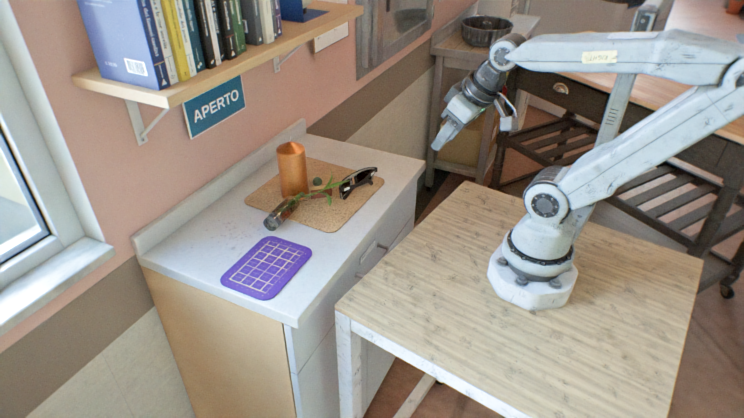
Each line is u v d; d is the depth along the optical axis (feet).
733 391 5.995
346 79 5.695
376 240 4.151
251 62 2.980
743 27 19.460
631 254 3.618
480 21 8.298
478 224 3.915
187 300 3.515
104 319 3.400
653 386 2.703
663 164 7.462
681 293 3.290
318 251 3.535
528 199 2.916
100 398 3.561
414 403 5.334
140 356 3.820
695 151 5.467
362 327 3.146
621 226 7.800
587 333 3.007
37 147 2.861
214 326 3.544
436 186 9.790
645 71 2.257
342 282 3.701
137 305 3.647
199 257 3.478
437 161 9.284
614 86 3.115
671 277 3.418
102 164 3.066
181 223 3.763
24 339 2.897
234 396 4.044
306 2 3.722
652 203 9.322
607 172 2.563
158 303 3.749
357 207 3.966
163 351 4.050
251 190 4.193
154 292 3.680
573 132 8.320
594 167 2.577
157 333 3.926
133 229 3.429
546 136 11.609
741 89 2.064
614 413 2.569
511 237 3.249
